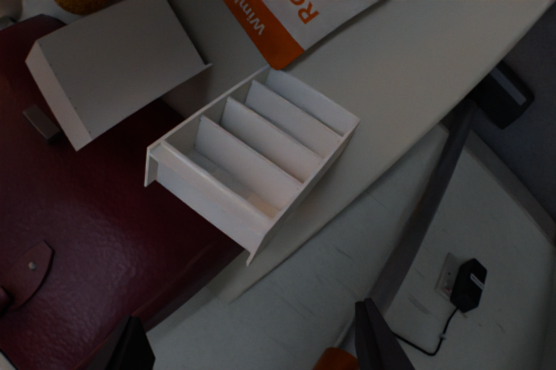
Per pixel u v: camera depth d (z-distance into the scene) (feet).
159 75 0.755
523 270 2.451
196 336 1.414
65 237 0.745
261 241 0.534
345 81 0.713
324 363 1.326
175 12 0.830
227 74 0.853
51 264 0.734
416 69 0.627
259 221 0.542
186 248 0.803
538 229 2.828
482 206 2.602
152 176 0.616
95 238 0.750
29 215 0.746
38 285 0.711
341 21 0.621
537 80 2.513
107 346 0.248
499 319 2.097
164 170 0.608
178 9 0.821
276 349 1.509
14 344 0.647
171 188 0.625
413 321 1.843
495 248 2.426
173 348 1.354
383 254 1.995
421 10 0.566
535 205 2.947
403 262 1.633
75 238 0.747
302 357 1.531
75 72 0.631
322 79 0.737
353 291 1.802
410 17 0.583
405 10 0.581
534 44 2.383
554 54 2.319
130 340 0.261
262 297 1.611
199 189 0.547
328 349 1.382
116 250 0.750
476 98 2.525
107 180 0.792
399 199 2.263
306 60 0.732
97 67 0.663
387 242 2.049
